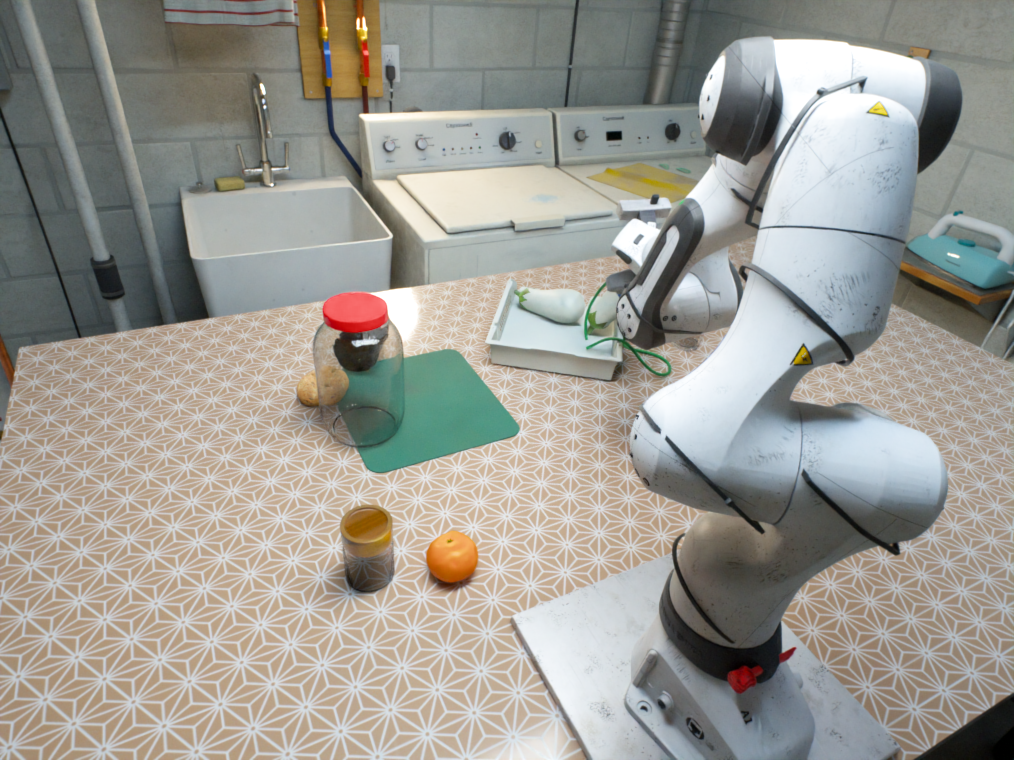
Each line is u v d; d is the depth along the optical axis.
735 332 0.544
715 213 0.765
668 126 2.512
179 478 0.980
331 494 0.973
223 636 0.771
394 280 2.095
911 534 0.522
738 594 0.589
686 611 0.643
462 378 1.244
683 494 0.545
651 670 0.700
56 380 1.160
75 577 0.826
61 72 1.827
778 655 0.635
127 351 1.250
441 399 1.183
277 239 2.198
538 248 1.898
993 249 1.776
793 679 0.669
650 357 1.358
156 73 1.920
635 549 0.923
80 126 1.911
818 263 0.493
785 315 0.507
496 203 1.941
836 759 0.688
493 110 2.280
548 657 0.761
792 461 0.512
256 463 1.018
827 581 0.898
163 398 1.138
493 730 0.700
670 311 0.907
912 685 0.778
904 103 0.546
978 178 1.776
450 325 1.414
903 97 0.546
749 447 0.515
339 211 2.241
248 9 1.628
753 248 1.901
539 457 1.073
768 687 0.643
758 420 0.513
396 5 2.089
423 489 0.994
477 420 1.139
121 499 0.938
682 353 1.380
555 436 1.121
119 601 0.801
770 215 0.528
